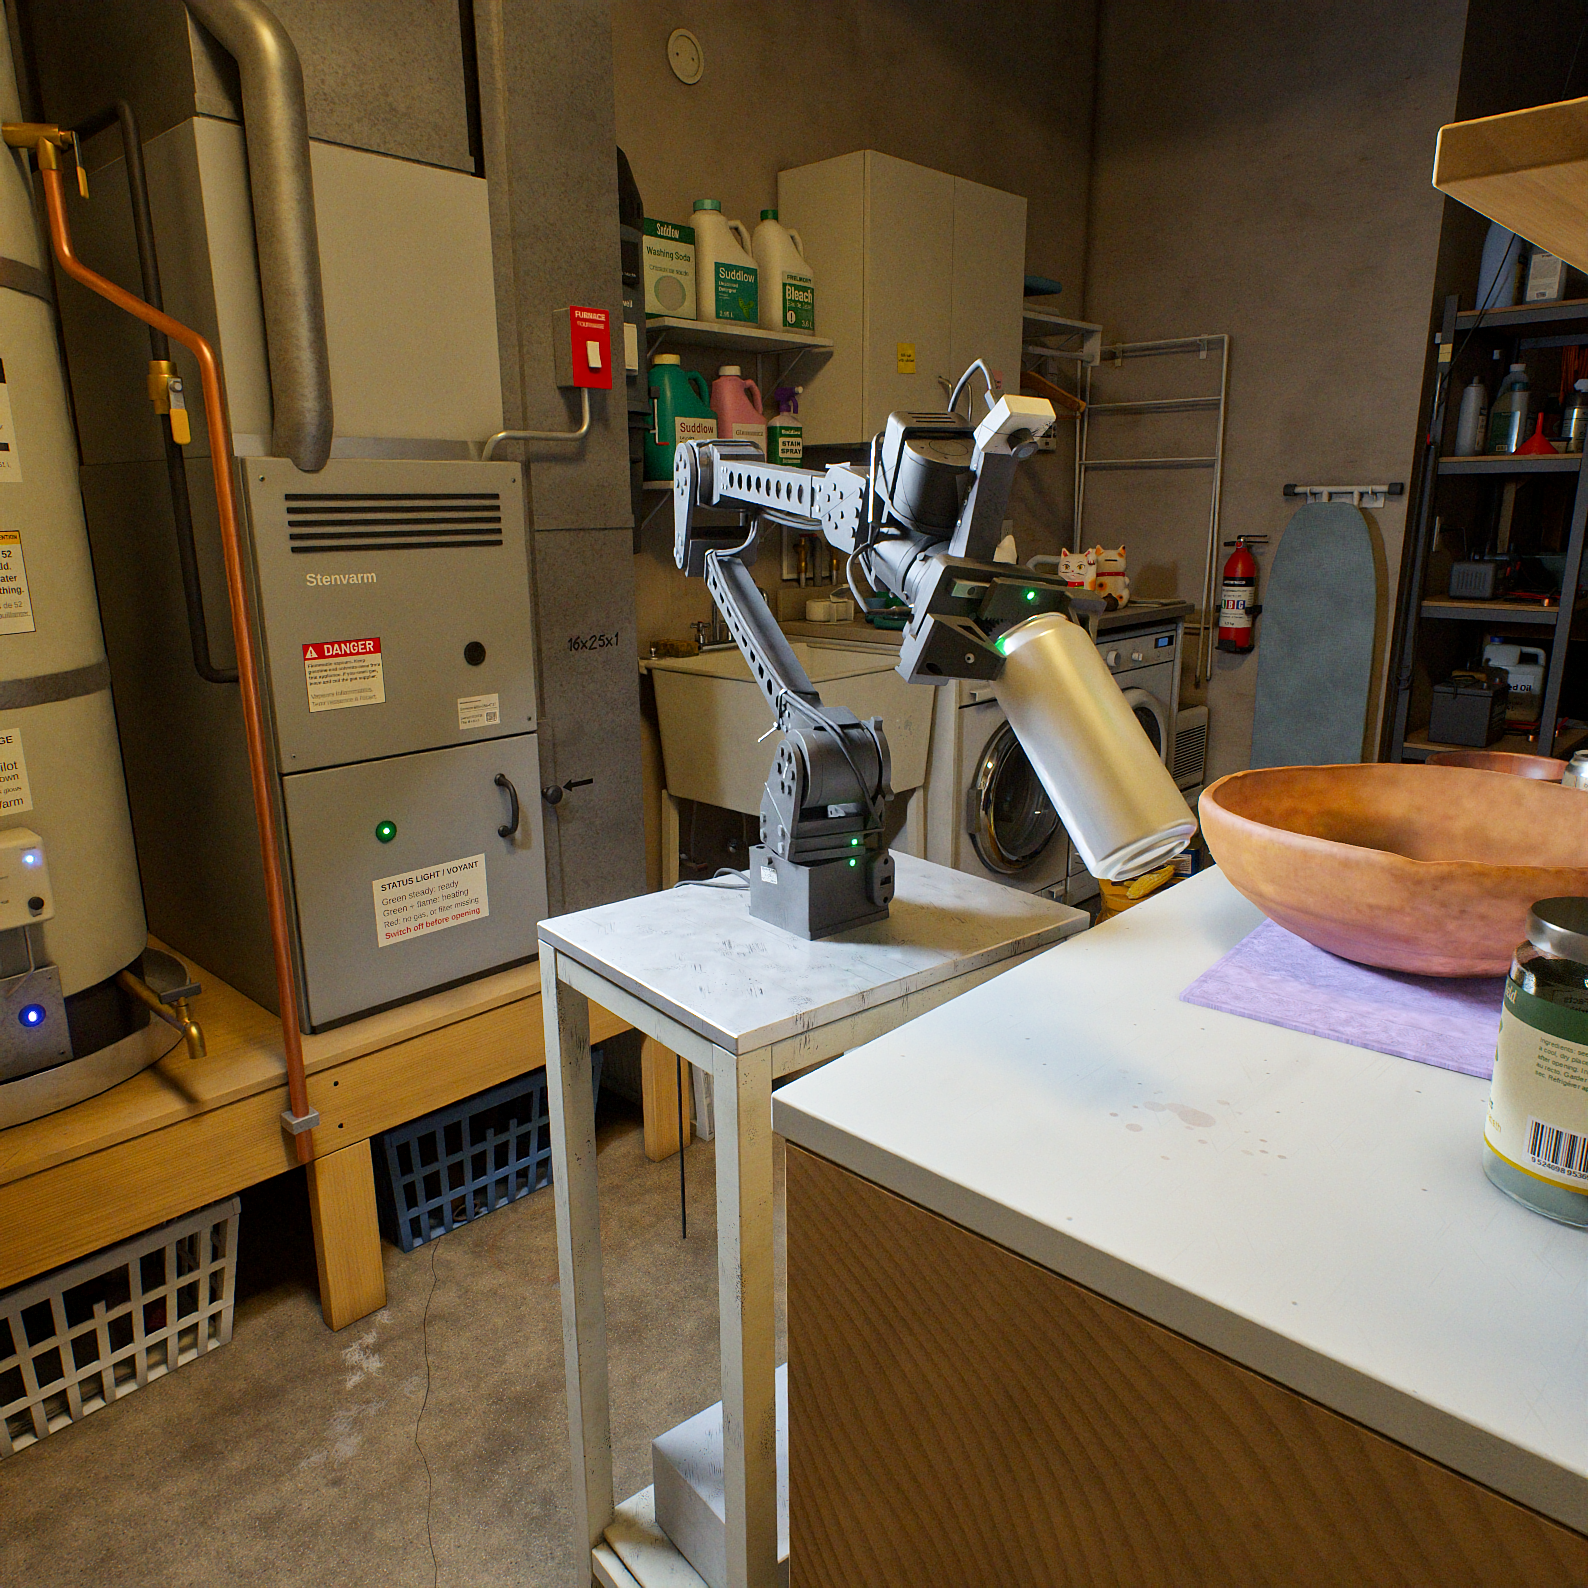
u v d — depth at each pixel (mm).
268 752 1728
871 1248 698
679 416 2821
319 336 1613
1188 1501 575
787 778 1007
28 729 1559
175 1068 1724
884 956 995
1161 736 3849
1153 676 3830
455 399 1855
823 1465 767
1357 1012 834
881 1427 721
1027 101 3898
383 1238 2083
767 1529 970
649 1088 2281
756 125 3084
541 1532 1490
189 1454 1618
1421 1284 554
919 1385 691
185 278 1633
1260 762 4060
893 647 3125
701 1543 1163
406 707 1835
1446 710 3845
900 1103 721
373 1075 1823
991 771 3153
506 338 1907
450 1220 2091
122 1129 1562
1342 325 3760
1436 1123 694
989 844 3201
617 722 2181
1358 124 3630
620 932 1056
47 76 1878
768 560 3373
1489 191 413
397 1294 1936
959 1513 688
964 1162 657
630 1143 2380
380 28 1701
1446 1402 483
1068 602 753
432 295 1800
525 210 1879
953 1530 694
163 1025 1756
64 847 1621
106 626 2113
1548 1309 537
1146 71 4036
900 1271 685
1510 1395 486
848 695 2763
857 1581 765
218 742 1853
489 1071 1981
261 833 1597
